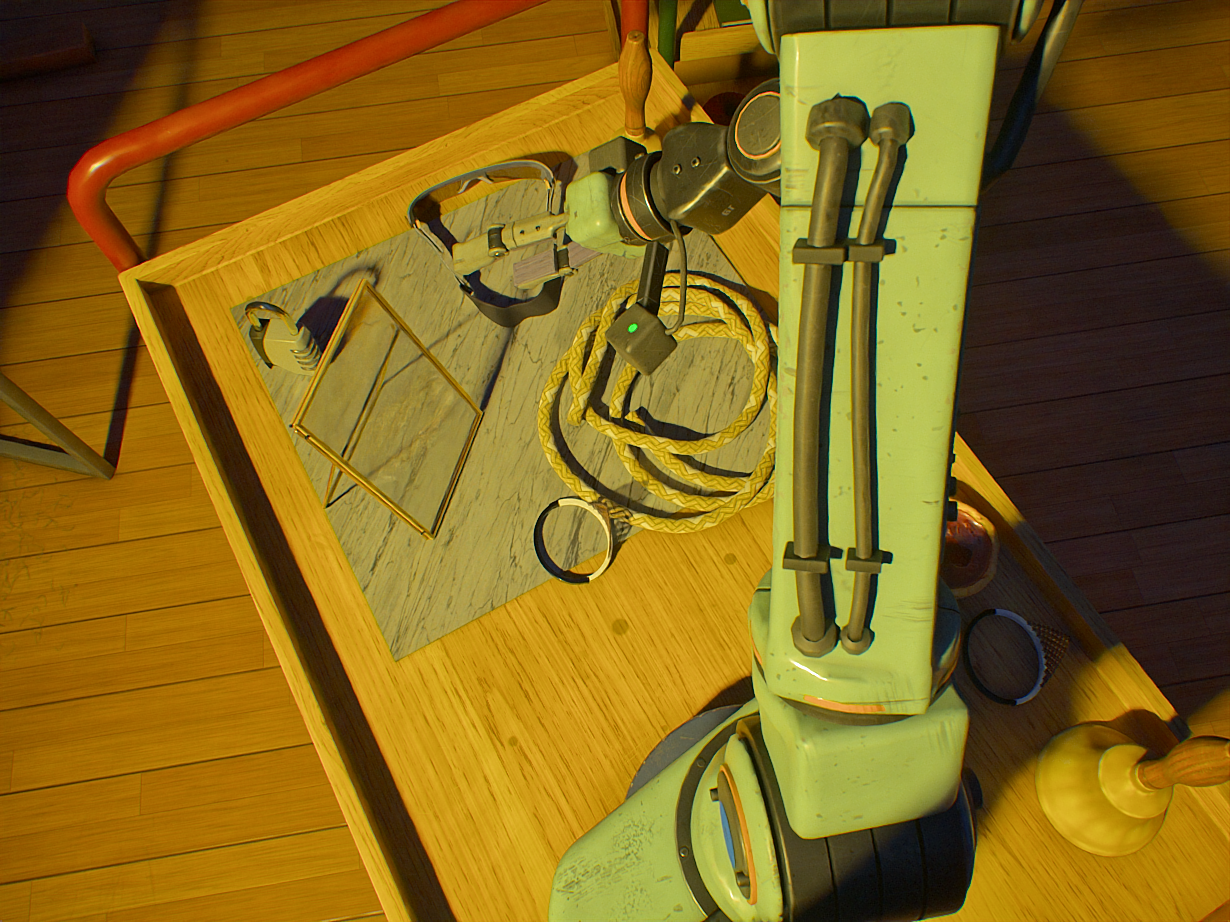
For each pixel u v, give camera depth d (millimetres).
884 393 239
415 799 638
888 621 267
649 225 497
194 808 1455
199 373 770
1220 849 621
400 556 704
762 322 755
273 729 1501
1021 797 635
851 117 207
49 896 1408
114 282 1843
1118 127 1973
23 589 1597
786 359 243
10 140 1987
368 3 2137
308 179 1939
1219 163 1933
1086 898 610
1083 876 615
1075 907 608
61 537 1634
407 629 682
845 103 206
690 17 1415
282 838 1437
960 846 320
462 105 2014
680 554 705
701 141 469
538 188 839
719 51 1394
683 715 658
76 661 1547
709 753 467
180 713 1513
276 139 1982
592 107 879
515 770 645
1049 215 1885
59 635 1565
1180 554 1602
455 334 780
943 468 245
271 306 692
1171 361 1751
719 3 1404
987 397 1724
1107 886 613
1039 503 1641
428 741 653
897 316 229
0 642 1561
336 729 655
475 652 677
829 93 210
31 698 1524
